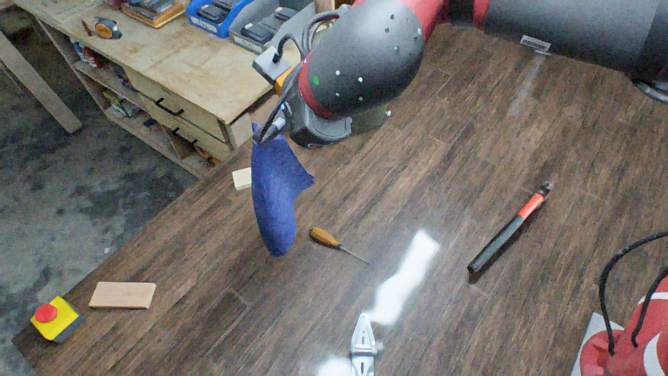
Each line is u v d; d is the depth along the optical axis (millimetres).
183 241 1034
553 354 846
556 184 1115
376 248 1008
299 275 968
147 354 866
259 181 699
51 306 856
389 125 1272
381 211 1075
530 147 1201
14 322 1693
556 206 1071
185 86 1375
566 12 350
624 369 488
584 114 1280
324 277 964
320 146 462
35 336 896
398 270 970
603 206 1067
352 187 1126
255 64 469
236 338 881
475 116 1287
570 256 982
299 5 1569
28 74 2108
